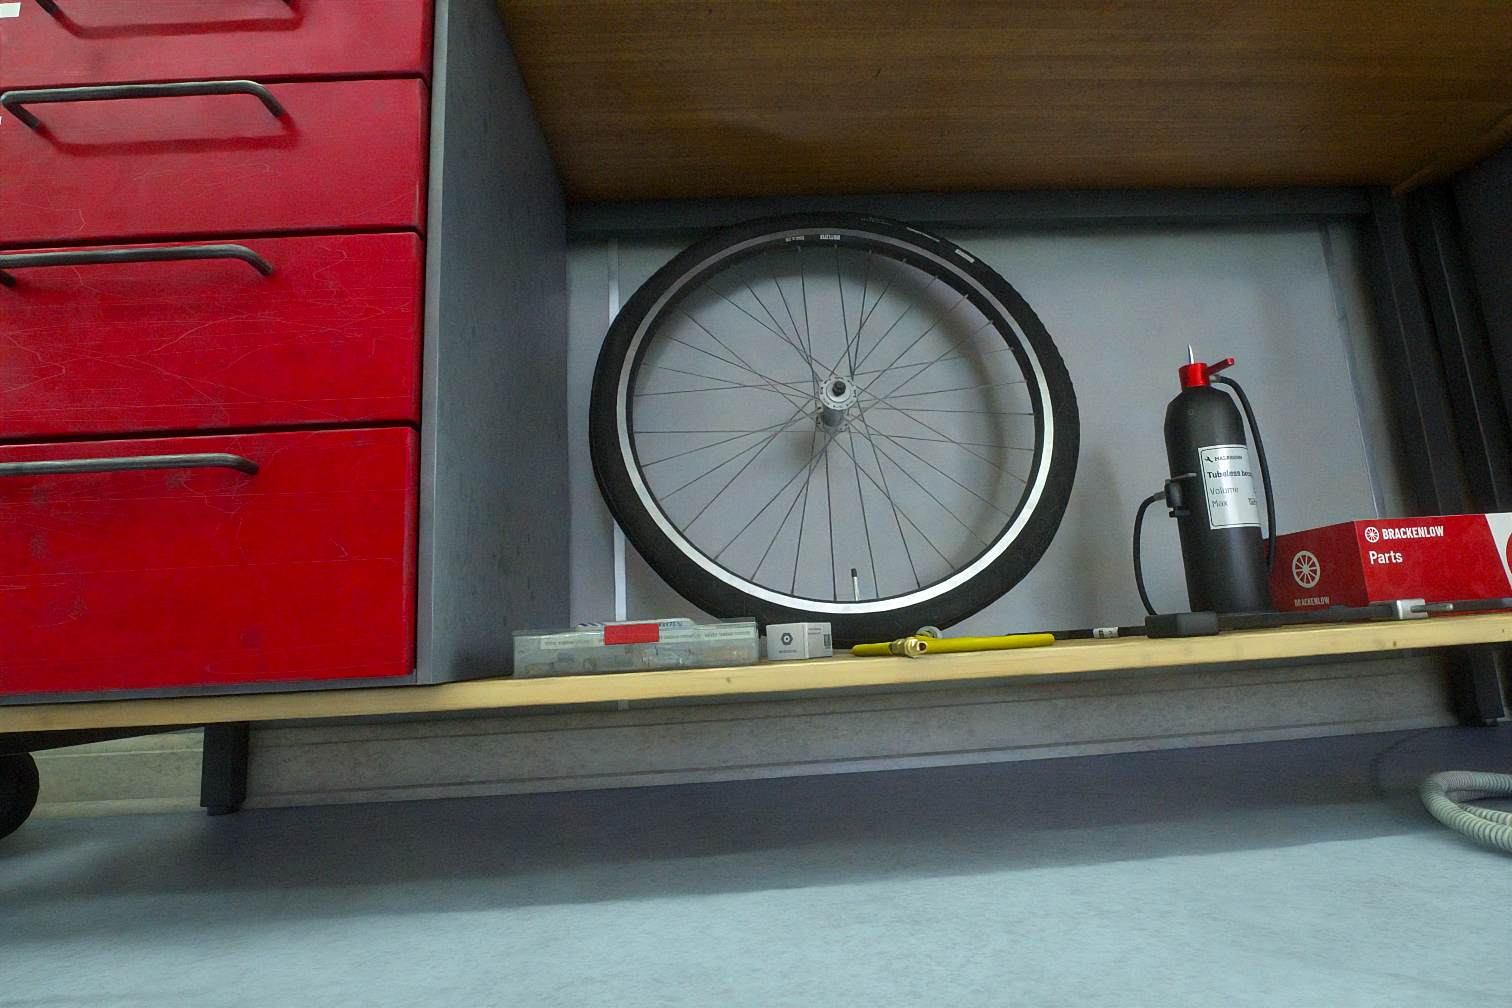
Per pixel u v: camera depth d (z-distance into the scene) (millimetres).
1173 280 1313
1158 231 1329
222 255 575
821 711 1150
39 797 1076
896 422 1246
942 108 1053
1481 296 1244
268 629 559
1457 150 1208
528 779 1109
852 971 444
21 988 467
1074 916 506
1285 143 1166
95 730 825
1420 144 1182
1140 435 1260
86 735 812
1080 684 1176
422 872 705
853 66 966
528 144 966
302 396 591
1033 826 748
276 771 1098
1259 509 1247
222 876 720
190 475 577
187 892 670
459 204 687
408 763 1108
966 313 1285
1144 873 584
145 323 596
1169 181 1256
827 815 853
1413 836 624
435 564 592
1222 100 1062
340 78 647
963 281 1163
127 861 793
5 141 618
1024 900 543
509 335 838
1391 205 1283
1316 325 1311
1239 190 1279
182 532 569
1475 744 1005
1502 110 1104
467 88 723
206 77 637
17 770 896
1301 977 396
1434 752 972
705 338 1257
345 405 591
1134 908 513
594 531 1193
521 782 1103
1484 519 947
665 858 712
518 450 854
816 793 981
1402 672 1199
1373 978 388
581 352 1243
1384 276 1270
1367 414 1286
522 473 867
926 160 1168
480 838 831
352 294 608
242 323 599
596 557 1186
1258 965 414
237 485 577
